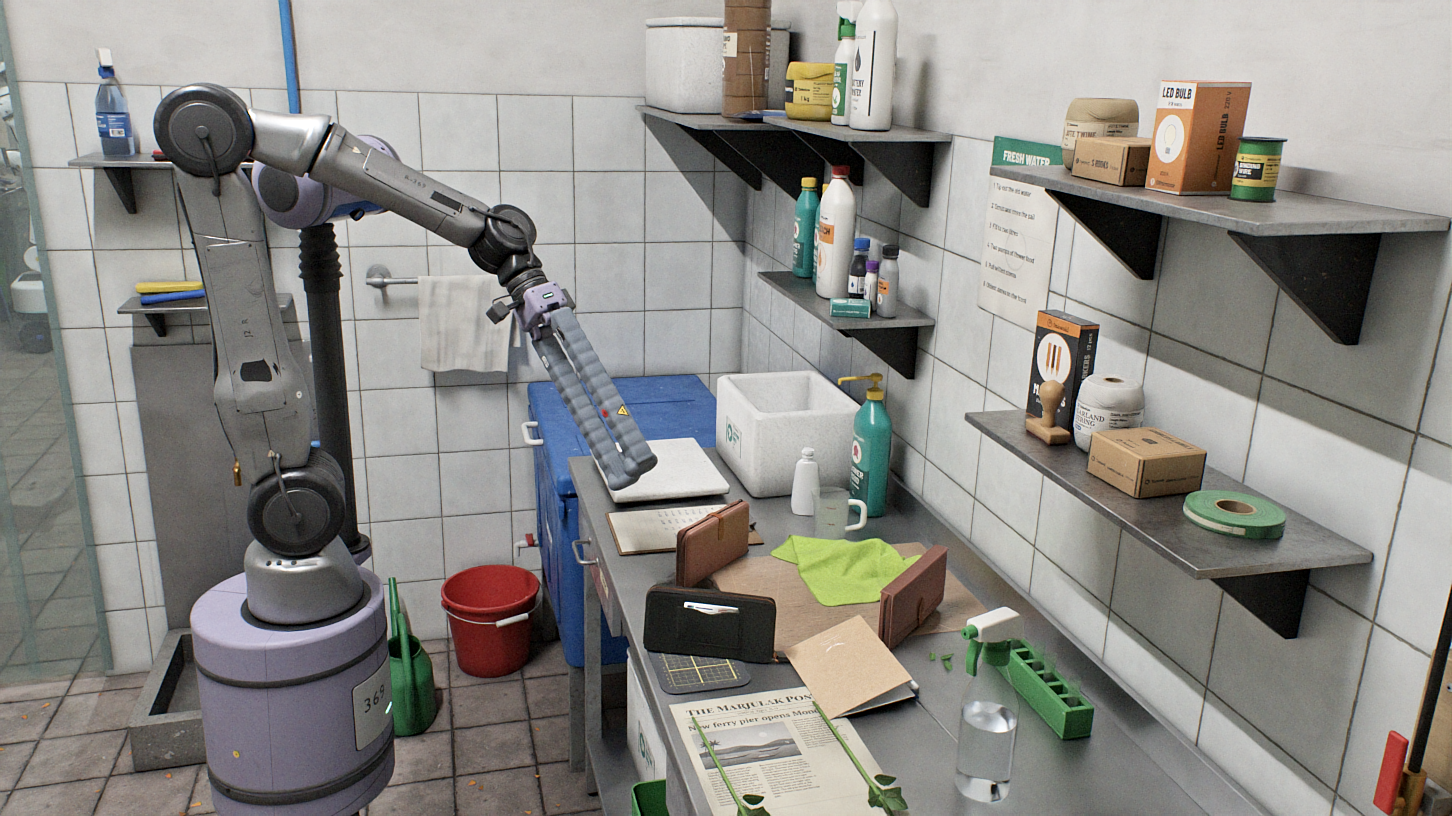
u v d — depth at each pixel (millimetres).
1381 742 1110
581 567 2553
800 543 2008
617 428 1623
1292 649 1215
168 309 2721
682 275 3187
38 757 2766
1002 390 1792
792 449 2219
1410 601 1067
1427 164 1028
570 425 2792
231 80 2745
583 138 2999
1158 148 1155
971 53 1843
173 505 3006
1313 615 1183
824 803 1333
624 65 2972
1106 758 1443
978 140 1828
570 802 2636
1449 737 1015
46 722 2904
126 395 2899
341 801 1786
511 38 2879
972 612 1802
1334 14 1122
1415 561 1059
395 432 3109
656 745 2265
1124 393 1308
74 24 2629
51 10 2609
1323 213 1018
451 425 3145
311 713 1715
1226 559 1075
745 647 1629
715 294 3230
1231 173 1131
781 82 2676
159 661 2949
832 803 1334
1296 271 1061
